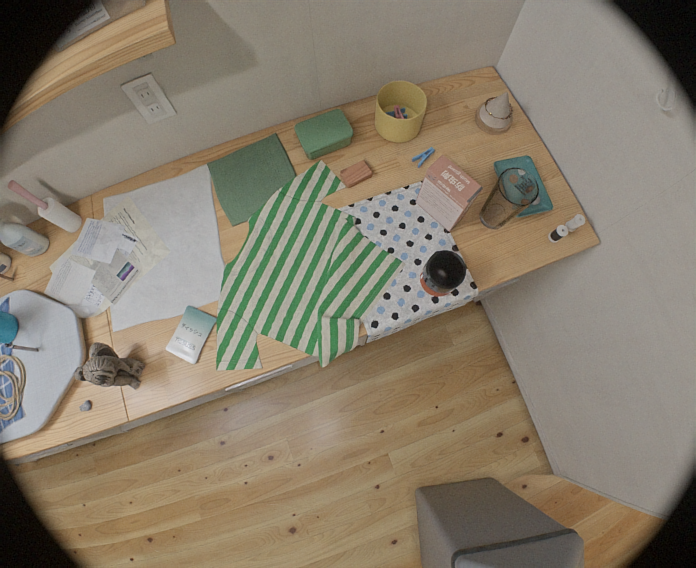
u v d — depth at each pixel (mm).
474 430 1484
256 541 1368
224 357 725
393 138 843
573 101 735
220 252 785
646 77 532
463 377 1541
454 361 1559
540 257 783
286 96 800
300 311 749
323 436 1479
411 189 823
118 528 1365
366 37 716
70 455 1440
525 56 818
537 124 881
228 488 1422
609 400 957
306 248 786
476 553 817
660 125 550
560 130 811
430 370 1549
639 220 681
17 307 719
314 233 795
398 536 1376
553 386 1250
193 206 815
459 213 708
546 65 766
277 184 825
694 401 647
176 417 1495
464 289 759
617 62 580
